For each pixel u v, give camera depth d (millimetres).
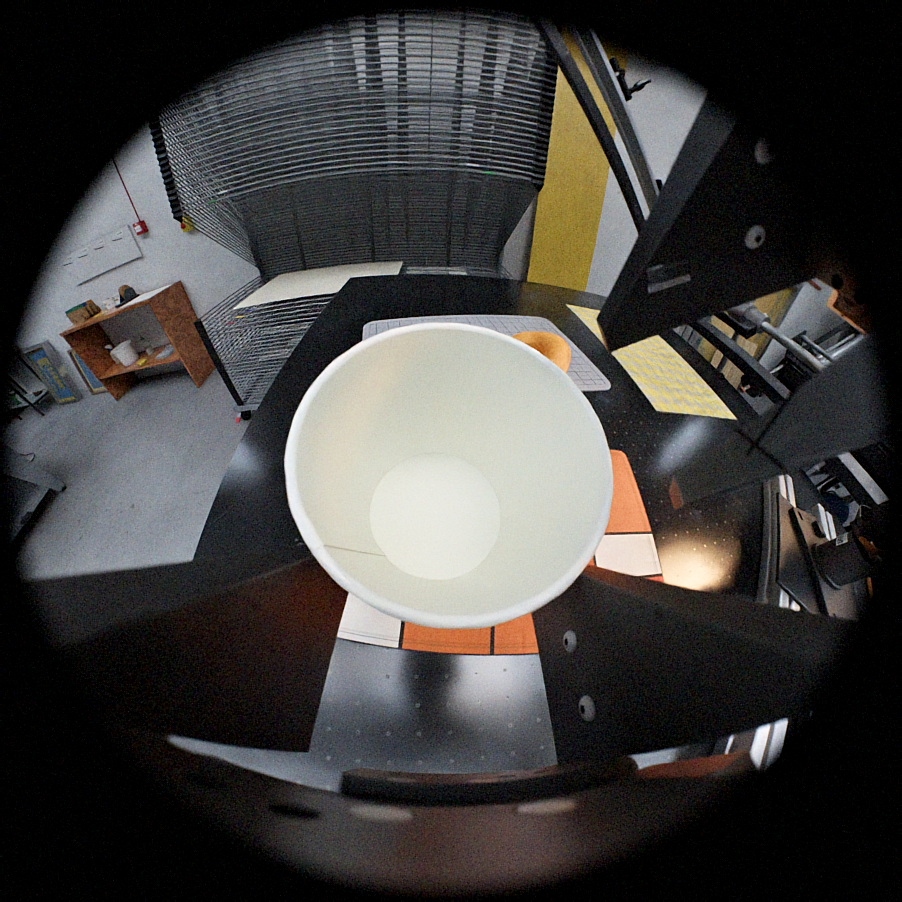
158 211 928
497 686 176
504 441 136
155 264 1187
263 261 1386
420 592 83
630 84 635
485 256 1555
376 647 193
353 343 489
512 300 687
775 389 412
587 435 86
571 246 1356
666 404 435
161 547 949
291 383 407
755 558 236
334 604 73
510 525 140
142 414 1562
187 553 962
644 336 68
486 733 151
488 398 122
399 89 499
